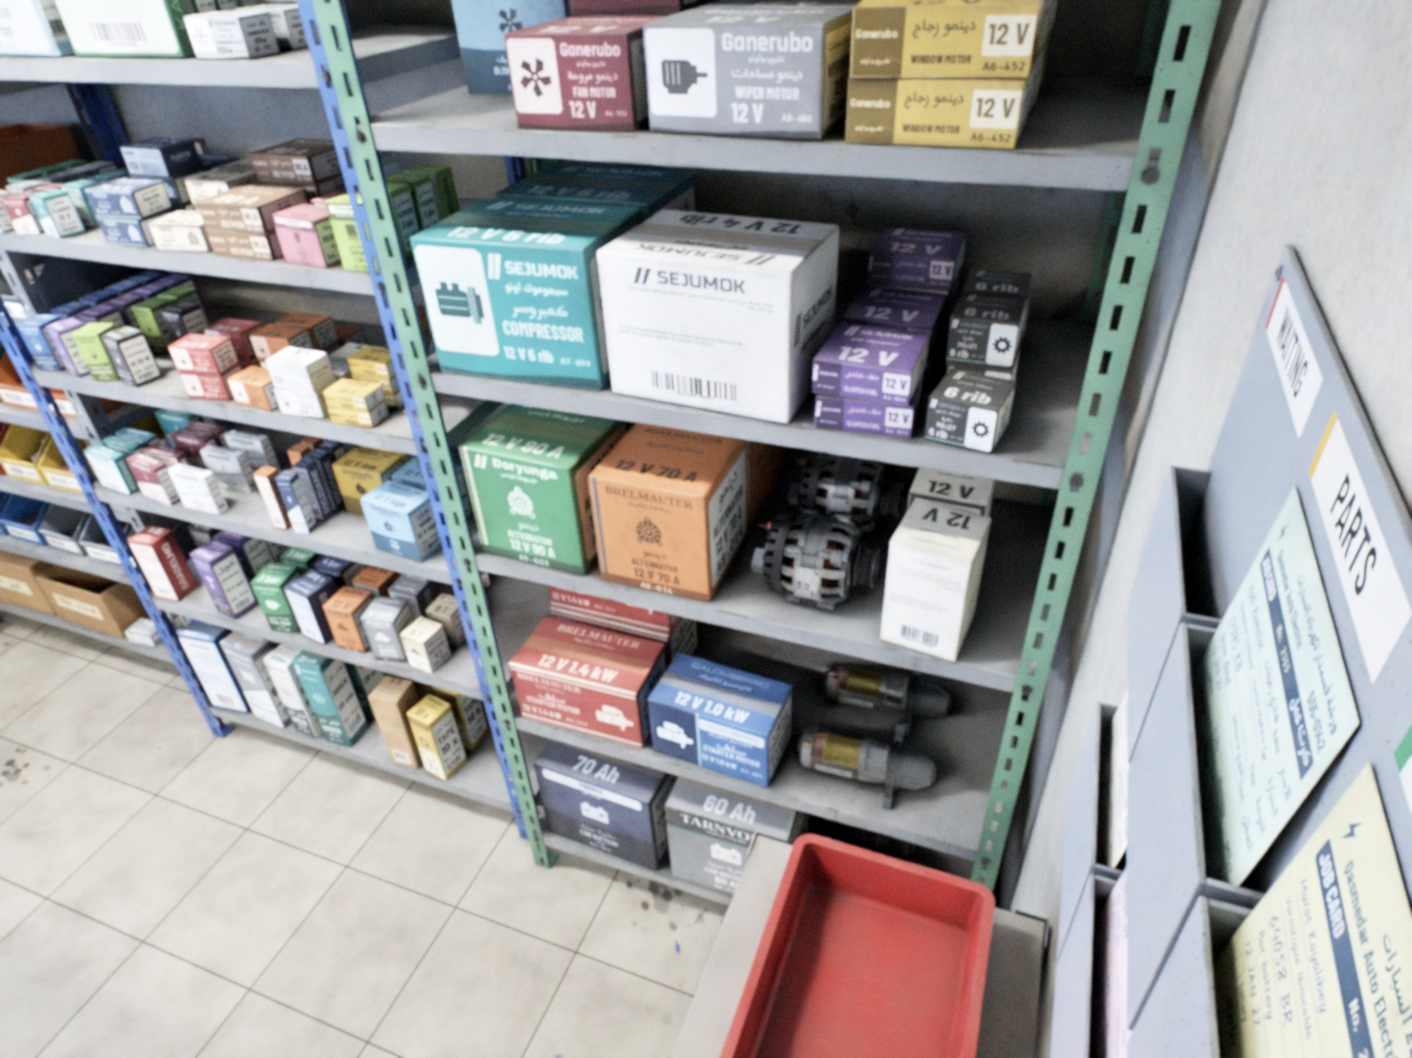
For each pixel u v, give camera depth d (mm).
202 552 1951
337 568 1933
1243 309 606
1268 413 470
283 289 1939
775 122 933
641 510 1312
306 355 1510
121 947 1905
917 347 1089
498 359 1250
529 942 1877
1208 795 402
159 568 2025
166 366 1749
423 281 1215
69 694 2539
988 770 1582
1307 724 323
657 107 974
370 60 1181
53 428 1837
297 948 1887
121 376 1680
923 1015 894
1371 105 417
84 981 1846
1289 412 433
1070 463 1014
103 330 1659
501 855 2052
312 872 2035
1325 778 308
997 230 1335
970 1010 828
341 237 1293
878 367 1049
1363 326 373
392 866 2040
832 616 1337
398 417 1533
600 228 1179
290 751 2333
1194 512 597
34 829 2163
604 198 1298
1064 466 1024
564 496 1353
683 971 1813
